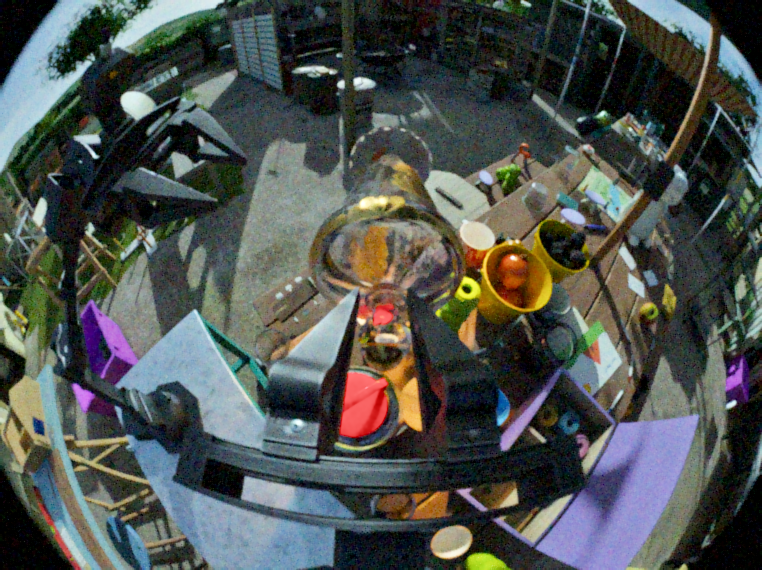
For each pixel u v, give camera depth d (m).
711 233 2.253
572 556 0.183
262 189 1.904
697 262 1.789
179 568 0.504
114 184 0.131
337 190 1.893
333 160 2.088
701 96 0.150
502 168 1.318
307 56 4.148
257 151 2.190
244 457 0.071
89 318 1.026
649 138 1.626
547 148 2.454
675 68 0.783
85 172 0.132
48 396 0.334
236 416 0.566
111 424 0.917
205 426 0.540
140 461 0.439
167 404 0.485
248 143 2.277
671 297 0.938
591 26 2.262
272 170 2.026
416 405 0.441
